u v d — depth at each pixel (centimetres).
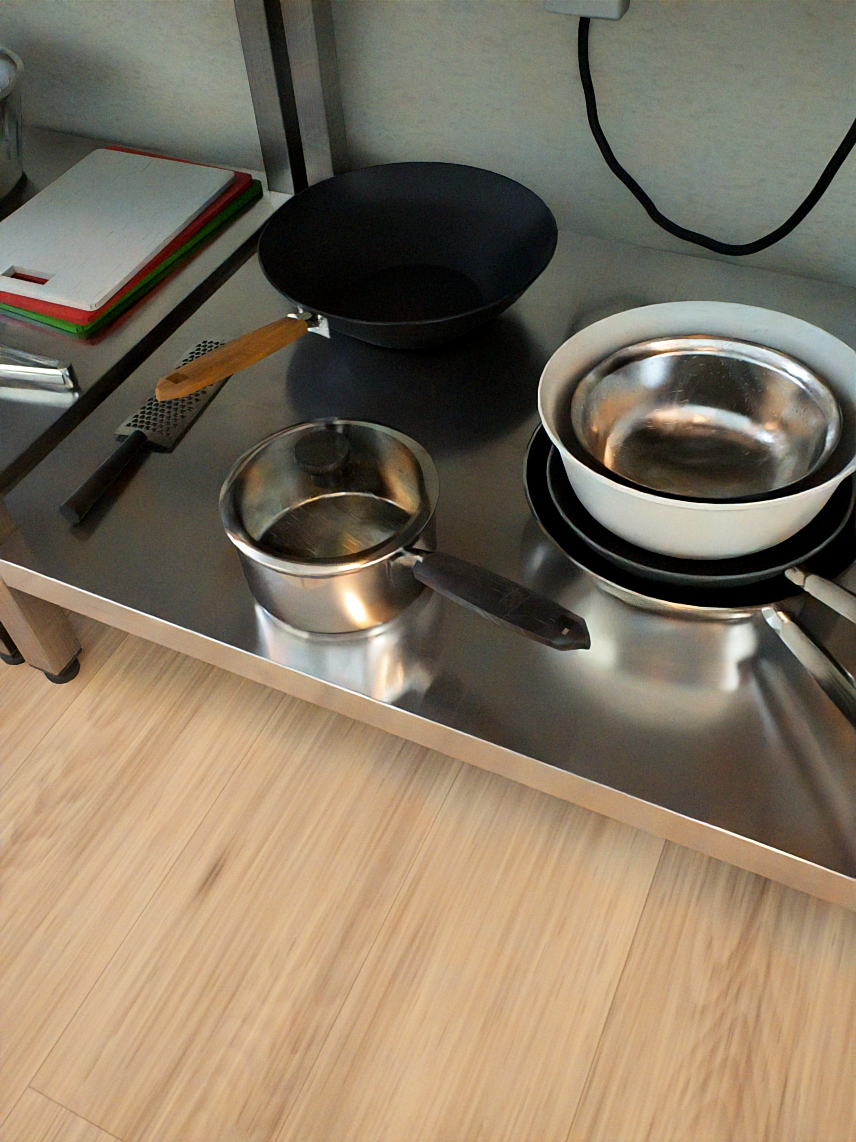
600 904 82.1
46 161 130.2
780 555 76.7
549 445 84.7
